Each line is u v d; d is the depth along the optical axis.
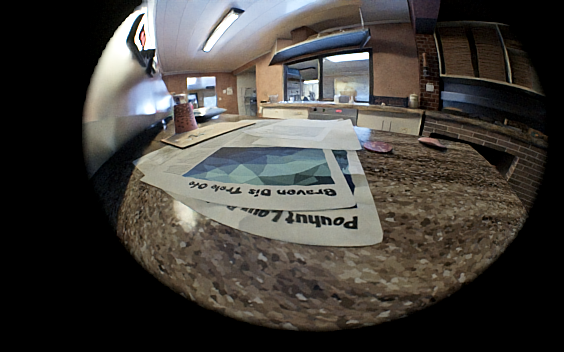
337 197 0.079
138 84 0.063
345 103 1.414
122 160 0.070
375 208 0.067
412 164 0.117
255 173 0.107
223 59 2.590
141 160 0.091
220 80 3.568
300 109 1.729
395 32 1.184
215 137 0.215
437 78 1.019
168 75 2.089
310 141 0.193
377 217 0.059
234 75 3.918
